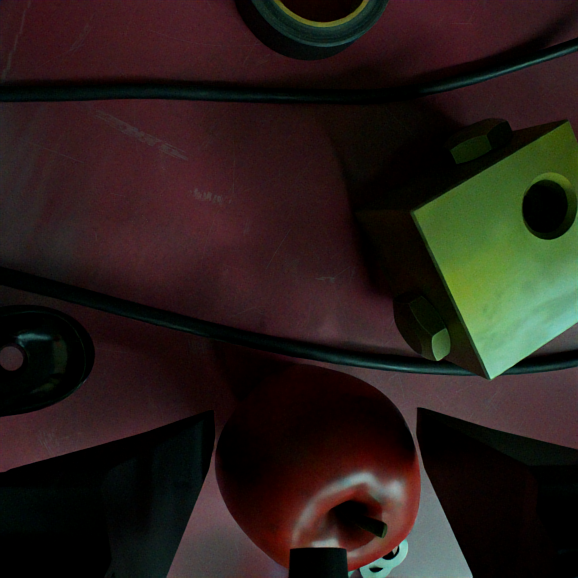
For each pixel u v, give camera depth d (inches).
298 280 8.63
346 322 8.89
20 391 7.01
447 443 6.09
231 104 8.09
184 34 7.83
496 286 7.16
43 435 7.99
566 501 4.20
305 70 8.29
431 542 9.73
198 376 8.43
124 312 7.85
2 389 7.00
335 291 8.79
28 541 4.49
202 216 8.18
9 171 7.51
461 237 6.96
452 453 5.96
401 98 8.52
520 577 4.56
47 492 4.34
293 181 8.43
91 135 7.70
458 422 6.24
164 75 7.83
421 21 8.62
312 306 8.72
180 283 8.21
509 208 7.08
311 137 8.42
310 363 8.82
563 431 10.13
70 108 7.60
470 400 9.58
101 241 7.89
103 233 7.88
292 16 7.43
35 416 7.94
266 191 8.36
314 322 8.76
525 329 7.34
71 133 7.64
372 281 8.91
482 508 5.28
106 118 7.72
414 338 7.89
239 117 8.14
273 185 8.37
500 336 7.26
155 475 5.43
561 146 7.16
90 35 7.55
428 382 9.35
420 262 7.31
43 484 4.37
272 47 8.03
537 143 7.07
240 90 7.91
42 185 7.62
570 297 7.45
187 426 6.34
